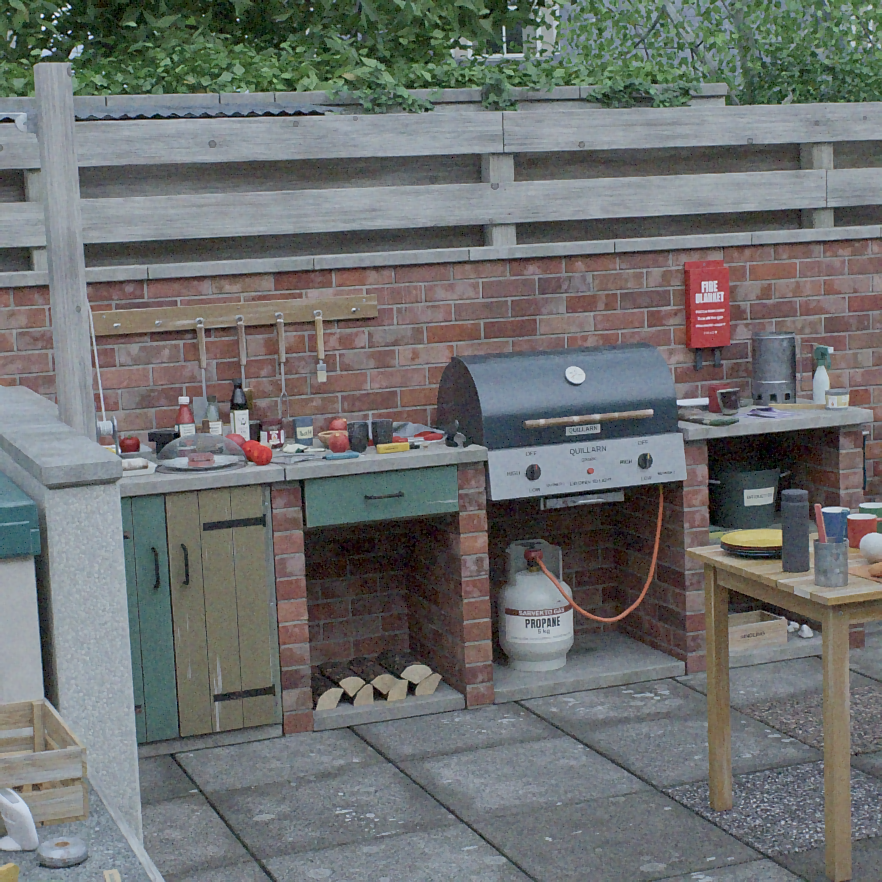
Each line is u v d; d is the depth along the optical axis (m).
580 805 5.115
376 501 5.877
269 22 12.984
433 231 6.715
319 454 5.984
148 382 6.146
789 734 5.694
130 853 2.952
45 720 3.401
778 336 6.709
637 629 6.742
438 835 4.918
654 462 6.225
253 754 5.716
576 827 4.940
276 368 6.311
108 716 3.662
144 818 5.162
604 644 6.701
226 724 5.776
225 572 5.718
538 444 6.107
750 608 7.126
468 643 6.081
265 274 6.253
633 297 6.782
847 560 4.436
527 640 6.327
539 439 6.104
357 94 9.646
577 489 6.117
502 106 9.858
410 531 6.478
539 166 6.841
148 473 5.687
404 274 6.439
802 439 6.754
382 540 6.524
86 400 4.237
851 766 5.377
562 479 6.099
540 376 6.150
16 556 3.537
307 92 9.589
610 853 4.738
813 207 7.163
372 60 10.387
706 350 6.923
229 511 5.700
